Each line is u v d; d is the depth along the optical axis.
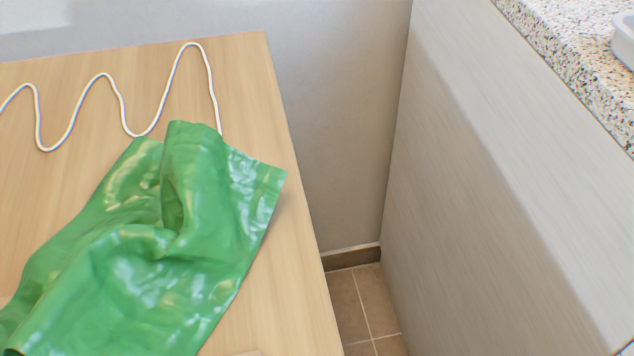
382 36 0.782
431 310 0.905
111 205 0.417
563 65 0.419
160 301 0.339
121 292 0.321
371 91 0.864
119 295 0.319
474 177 0.632
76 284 0.286
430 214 0.824
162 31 0.694
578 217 0.435
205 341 0.341
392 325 1.184
